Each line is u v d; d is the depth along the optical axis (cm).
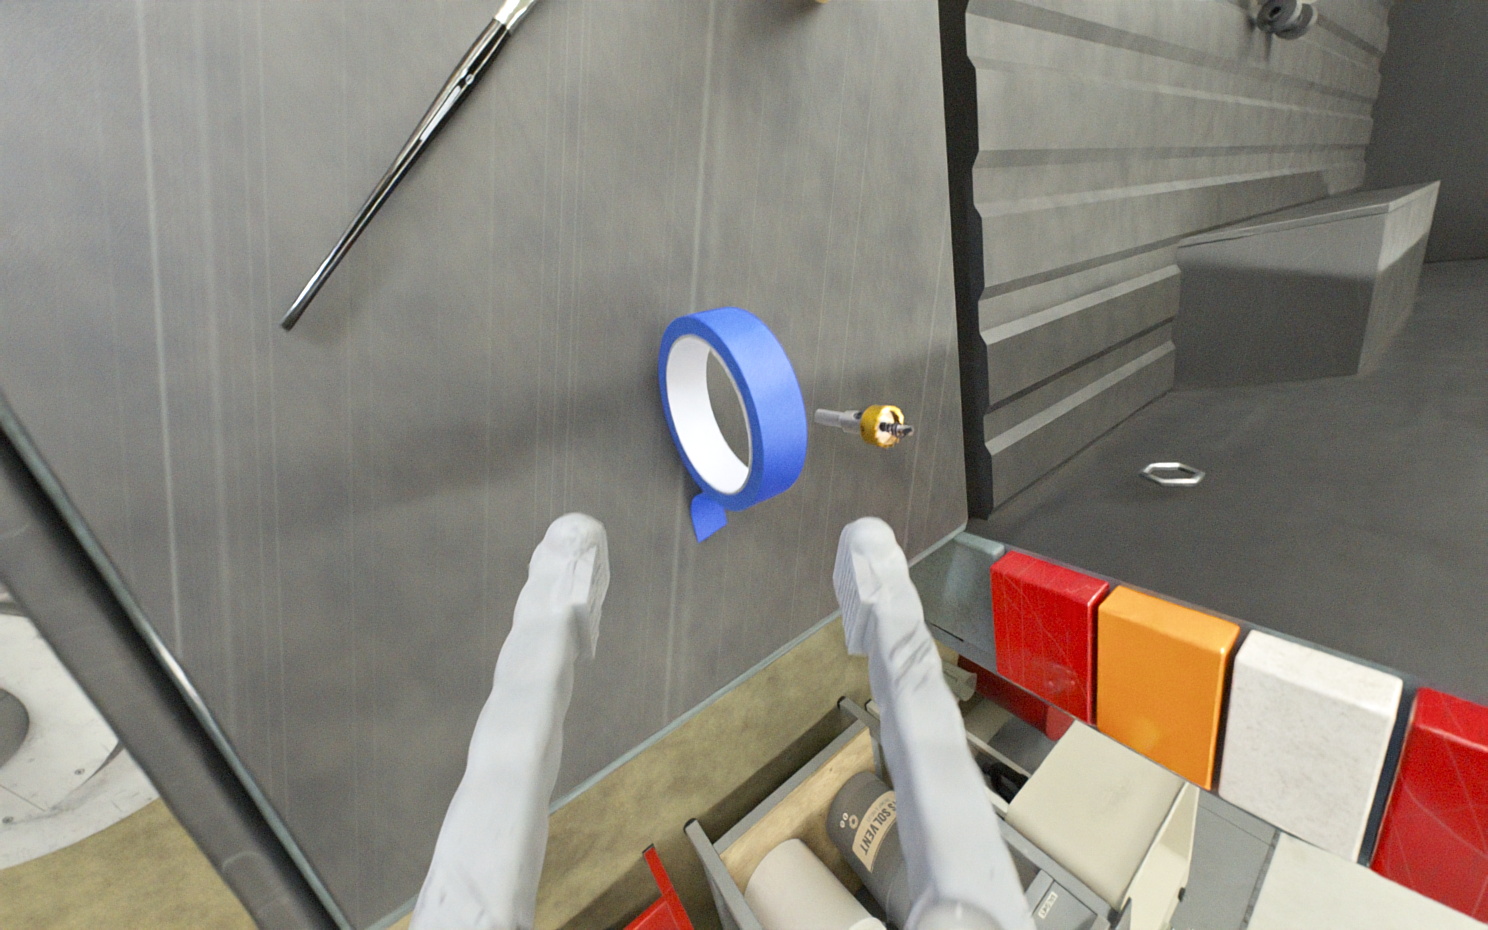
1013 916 9.0
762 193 29.8
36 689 64.5
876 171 34.8
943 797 10.8
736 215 29.0
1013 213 45.2
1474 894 26.8
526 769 10.7
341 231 19.3
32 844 72.4
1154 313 68.1
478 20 20.8
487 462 23.4
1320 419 60.5
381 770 22.8
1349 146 127.7
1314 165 110.9
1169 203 65.4
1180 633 34.6
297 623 20.3
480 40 20.3
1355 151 135.2
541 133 22.7
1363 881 157.9
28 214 15.2
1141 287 64.2
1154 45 56.9
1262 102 82.6
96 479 16.7
